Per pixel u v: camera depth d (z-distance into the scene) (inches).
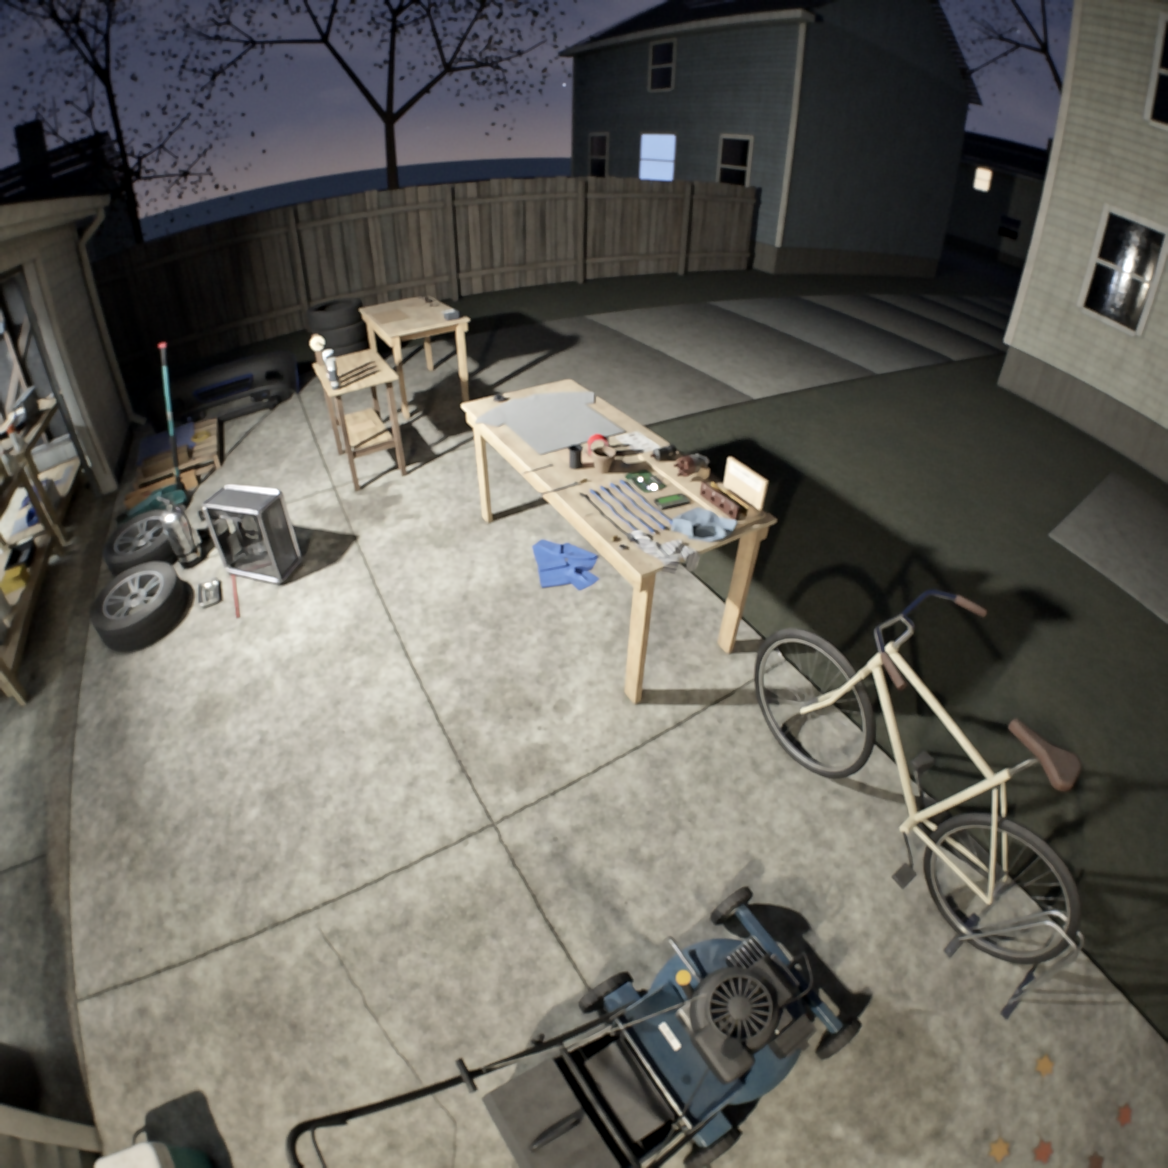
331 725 99.56
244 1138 47.94
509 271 346.22
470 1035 63.04
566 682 109.74
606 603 126.71
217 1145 46.24
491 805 89.67
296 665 109.93
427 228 303.37
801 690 109.05
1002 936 69.84
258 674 107.49
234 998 62.03
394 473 167.85
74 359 138.42
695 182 376.09
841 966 69.72
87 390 148.63
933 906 75.19
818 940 72.94
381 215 284.08
